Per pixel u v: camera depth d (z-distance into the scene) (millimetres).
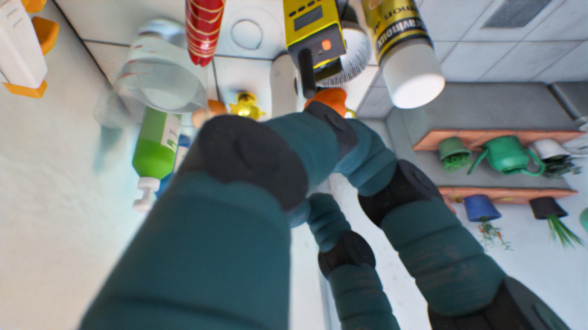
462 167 1432
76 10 380
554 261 1512
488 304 55
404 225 66
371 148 74
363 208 76
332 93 495
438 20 1261
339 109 485
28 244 349
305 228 1421
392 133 1762
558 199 1709
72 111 416
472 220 1524
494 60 1494
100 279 502
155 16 385
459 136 1436
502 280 57
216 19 284
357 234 105
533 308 55
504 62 1512
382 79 1546
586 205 1709
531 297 59
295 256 1344
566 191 1503
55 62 387
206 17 277
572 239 1500
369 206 75
